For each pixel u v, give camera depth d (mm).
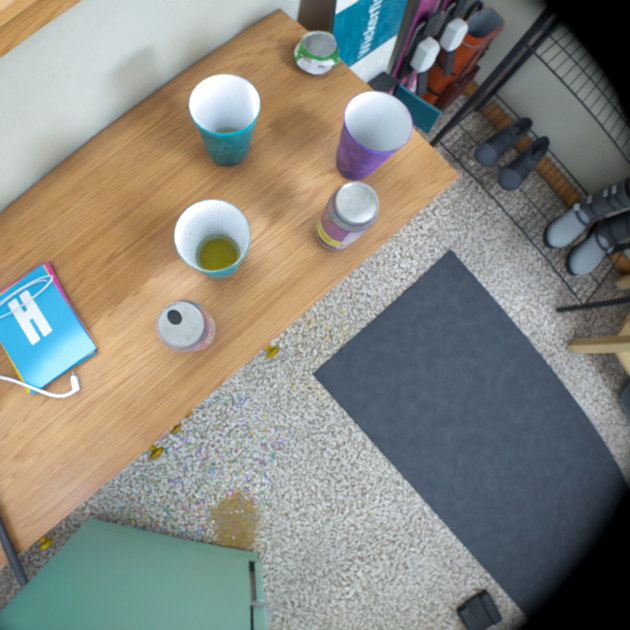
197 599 966
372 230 577
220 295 561
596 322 1420
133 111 600
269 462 1343
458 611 1246
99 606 850
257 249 571
